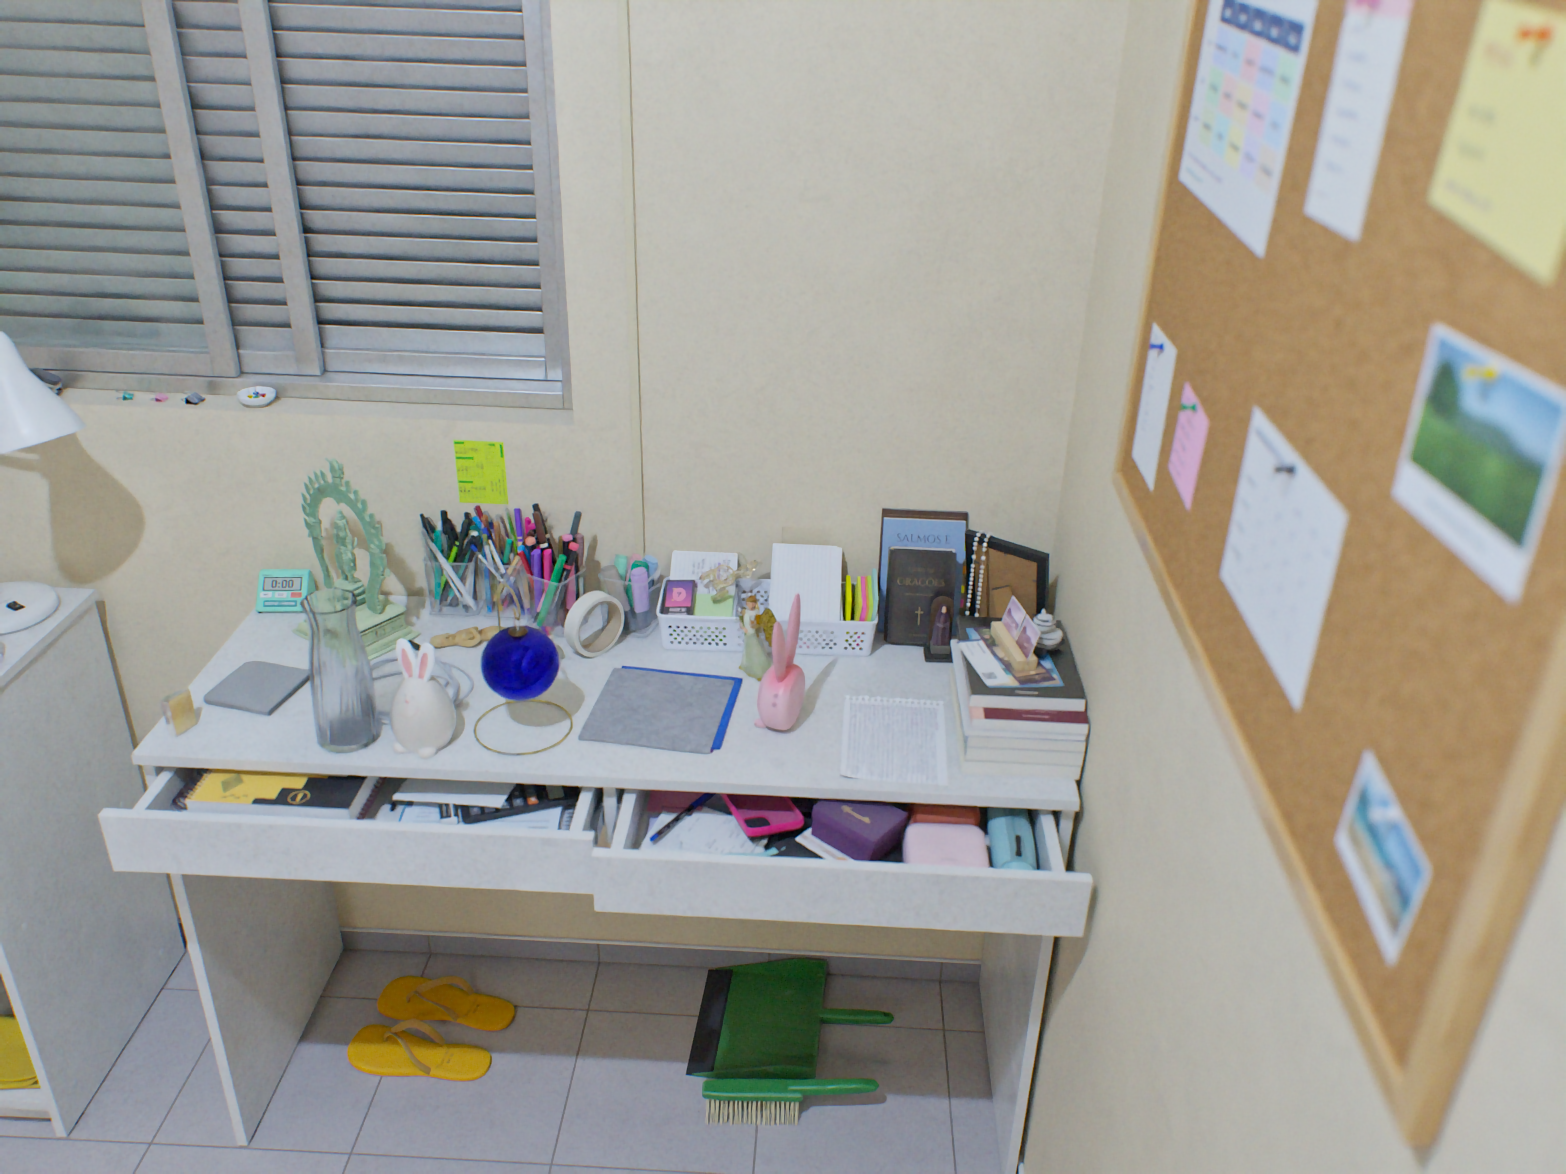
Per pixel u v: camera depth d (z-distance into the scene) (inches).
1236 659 40.78
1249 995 39.87
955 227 68.51
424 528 77.25
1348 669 32.19
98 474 77.90
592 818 65.89
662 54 65.19
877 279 70.02
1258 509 39.28
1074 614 69.68
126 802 85.25
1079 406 70.93
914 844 63.38
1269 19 40.52
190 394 77.72
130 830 62.92
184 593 81.56
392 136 72.47
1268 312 39.30
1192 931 45.98
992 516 76.33
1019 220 68.18
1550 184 24.14
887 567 75.88
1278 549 37.42
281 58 70.46
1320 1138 34.08
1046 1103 71.67
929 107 65.76
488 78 70.57
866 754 66.81
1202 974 44.63
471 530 76.92
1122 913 56.24
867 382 72.79
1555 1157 23.60
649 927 92.93
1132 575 57.09
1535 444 24.19
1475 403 26.49
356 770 65.14
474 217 73.98
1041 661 67.63
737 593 77.93
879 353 71.96
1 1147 79.95
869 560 78.10
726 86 65.76
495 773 64.81
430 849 62.60
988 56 64.50
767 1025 89.36
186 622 82.57
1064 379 72.16
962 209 68.06
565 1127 81.93
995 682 65.61
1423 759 28.07
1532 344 24.51
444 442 75.80
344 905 93.33
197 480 77.77
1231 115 43.93
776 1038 88.43
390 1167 79.16
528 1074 85.49
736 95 65.94
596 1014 90.12
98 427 76.44
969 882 60.43
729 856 60.98
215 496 78.21
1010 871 60.55
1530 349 24.57
